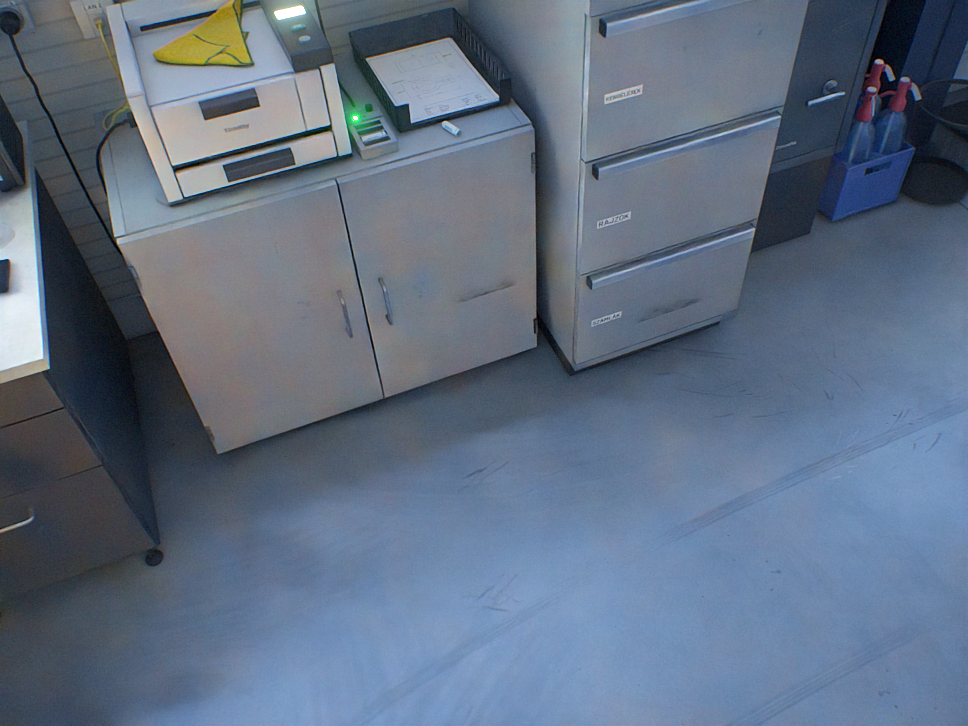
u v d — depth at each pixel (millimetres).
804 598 1799
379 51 1980
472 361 2176
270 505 2022
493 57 1826
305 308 1846
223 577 1901
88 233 2163
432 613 1819
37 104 1904
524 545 1916
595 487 2009
